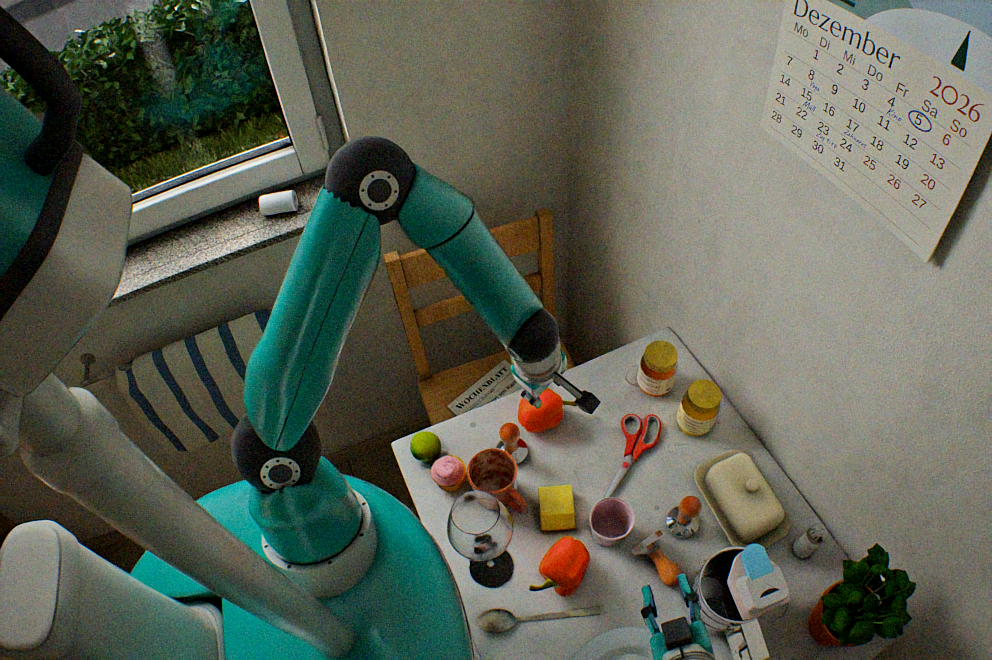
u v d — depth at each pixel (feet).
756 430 3.450
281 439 2.003
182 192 3.774
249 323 4.034
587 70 3.889
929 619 2.290
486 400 4.821
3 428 0.634
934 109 1.629
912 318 2.068
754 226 2.869
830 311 2.531
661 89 3.189
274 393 1.941
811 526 2.747
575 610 2.804
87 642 1.341
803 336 2.773
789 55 2.163
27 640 1.174
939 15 1.467
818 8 1.922
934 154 1.694
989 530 1.867
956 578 2.083
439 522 3.190
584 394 2.636
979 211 1.632
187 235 3.910
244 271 4.067
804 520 3.019
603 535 3.079
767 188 2.674
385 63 3.514
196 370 4.032
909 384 2.171
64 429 0.819
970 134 1.530
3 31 0.459
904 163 1.831
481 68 3.828
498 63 3.855
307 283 1.890
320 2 3.074
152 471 1.050
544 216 4.299
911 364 2.134
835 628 2.180
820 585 2.747
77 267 0.587
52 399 0.794
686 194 3.351
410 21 3.394
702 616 2.576
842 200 2.245
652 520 3.123
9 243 0.517
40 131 0.616
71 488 0.847
